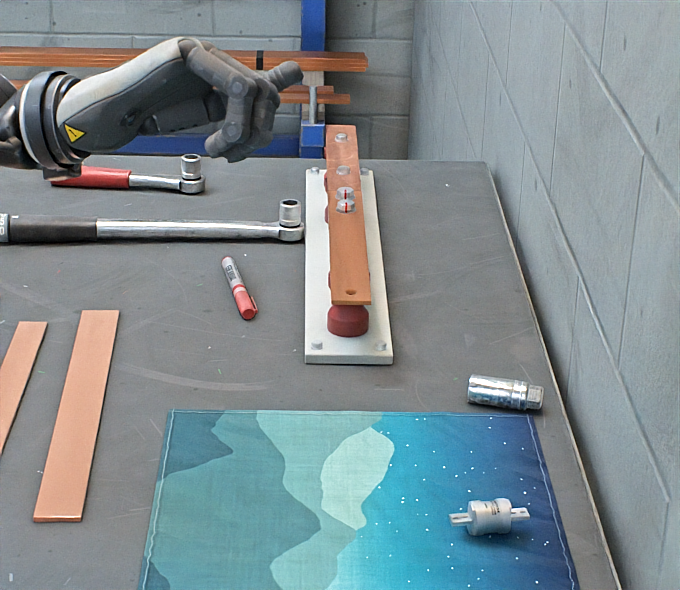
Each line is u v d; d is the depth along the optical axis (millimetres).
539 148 1699
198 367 1502
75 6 3642
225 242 1793
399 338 1570
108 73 969
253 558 1201
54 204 1893
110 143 983
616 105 1286
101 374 1474
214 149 948
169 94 980
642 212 1182
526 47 1809
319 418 1411
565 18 1542
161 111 992
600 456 1333
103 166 2022
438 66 2980
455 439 1380
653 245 1144
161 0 3638
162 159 2052
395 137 3798
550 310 1609
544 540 1235
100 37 3677
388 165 2049
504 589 1173
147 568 1187
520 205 1840
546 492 1302
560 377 1542
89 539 1225
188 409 1421
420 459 1348
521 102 1844
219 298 1650
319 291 1644
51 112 970
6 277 1689
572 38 1500
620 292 1259
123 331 1571
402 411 1429
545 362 1527
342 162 1838
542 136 1679
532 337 1579
